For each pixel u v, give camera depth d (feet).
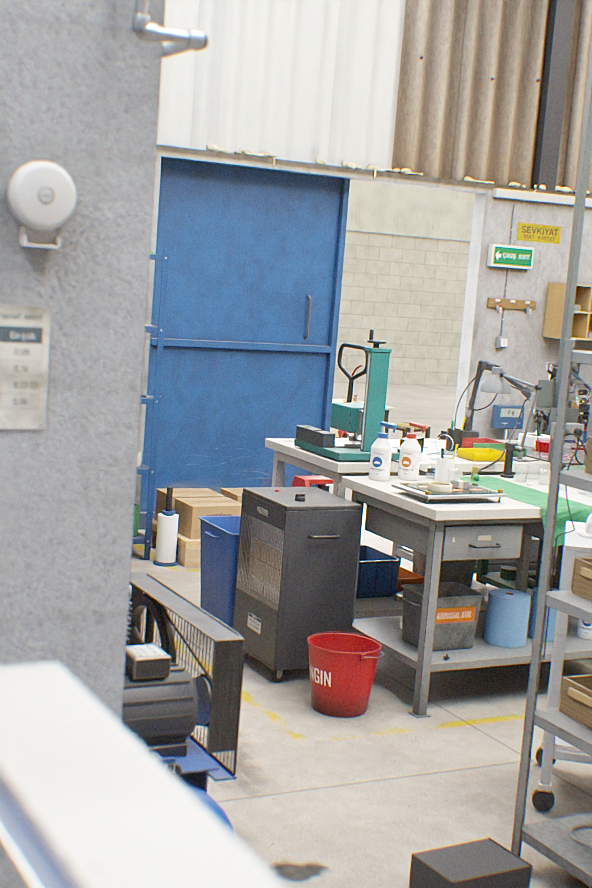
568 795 14.088
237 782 13.745
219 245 25.408
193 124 24.288
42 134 7.100
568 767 14.909
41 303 7.242
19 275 7.162
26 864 2.892
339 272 26.566
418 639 16.809
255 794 13.471
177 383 25.454
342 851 12.309
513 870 11.429
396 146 26.445
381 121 26.123
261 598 17.271
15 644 7.481
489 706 16.829
